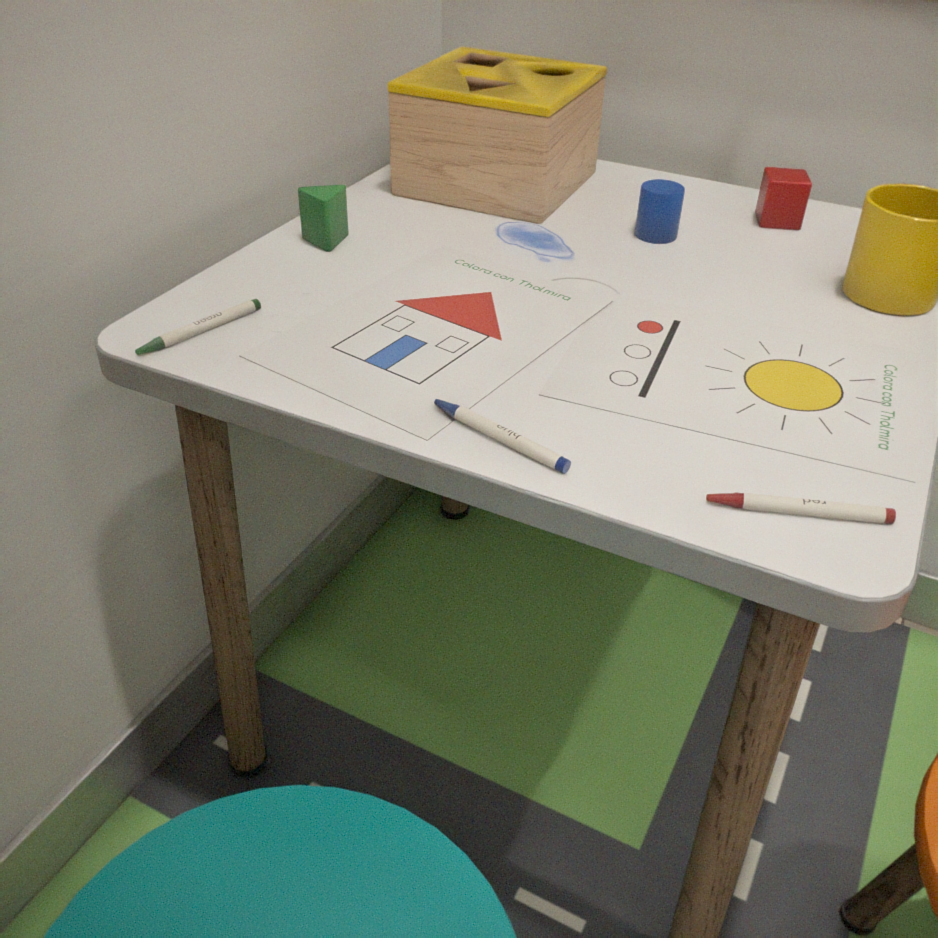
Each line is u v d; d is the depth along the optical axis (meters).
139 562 0.772
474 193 0.757
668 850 0.813
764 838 0.824
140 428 0.723
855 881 0.794
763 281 0.676
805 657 0.500
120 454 0.712
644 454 0.501
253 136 0.737
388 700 0.937
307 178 0.816
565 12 0.872
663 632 1.020
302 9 0.742
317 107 0.798
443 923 0.486
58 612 0.704
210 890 0.497
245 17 0.689
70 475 0.672
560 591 1.067
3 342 0.586
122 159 0.627
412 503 1.187
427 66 0.777
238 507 0.876
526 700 0.941
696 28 0.826
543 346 0.589
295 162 0.794
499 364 0.570
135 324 0.602
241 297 0.636
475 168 0.745
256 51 0.710
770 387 0.557
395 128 0.755
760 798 0.574
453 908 0.493
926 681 0.973
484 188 0.751
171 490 0.780
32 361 0.611
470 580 1.077
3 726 0.688
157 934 0.478
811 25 0.782
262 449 0.883
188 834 0.523
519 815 0.837
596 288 0.660
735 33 0.813
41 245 0.590
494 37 0.917
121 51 0.599
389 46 0.866
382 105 0.886
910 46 0.756
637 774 0.874
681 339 0.602
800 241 0.736
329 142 0.829
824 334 0.612
